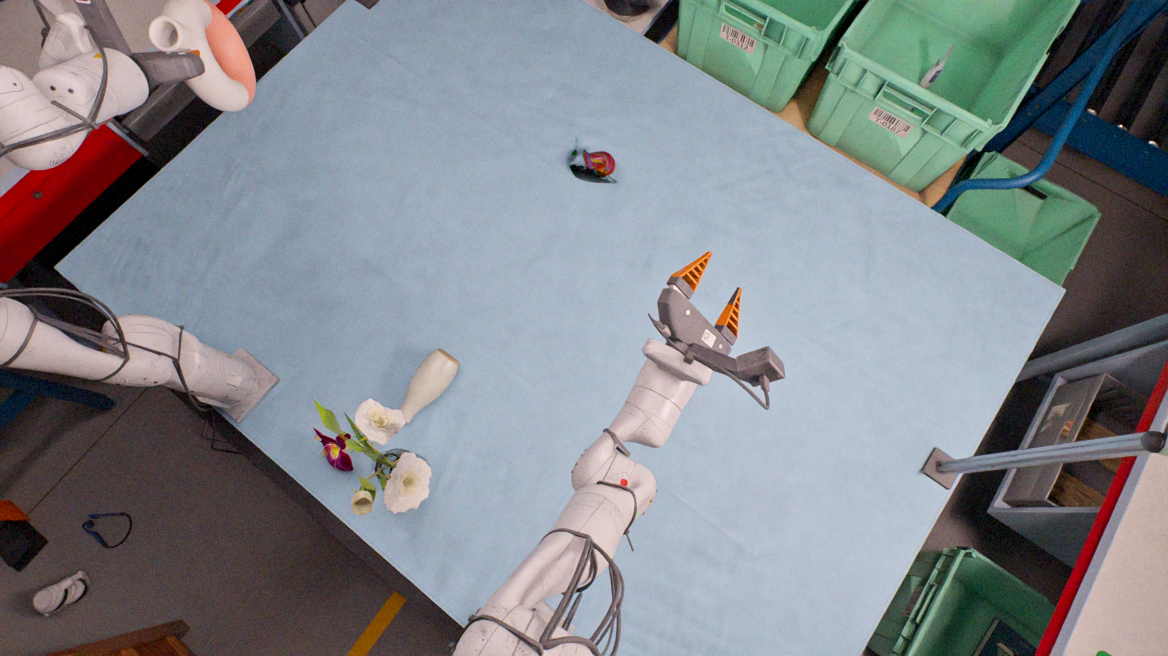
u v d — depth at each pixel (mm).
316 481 1192
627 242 1341
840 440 1211
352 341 1276
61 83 686
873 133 1507
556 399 1238
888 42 1736
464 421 1225
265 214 1365
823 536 1157
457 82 1468
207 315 1295
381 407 962
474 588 1133
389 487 972
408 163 1402
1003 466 1005
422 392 1183
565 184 1384
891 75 1324
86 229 2102
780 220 1355
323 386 1248
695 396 1238
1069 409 1641
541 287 1310
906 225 1350
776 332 1278
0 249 1532
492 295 1305
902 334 1275
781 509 1172
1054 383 1765
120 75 747
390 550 1153
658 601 1125
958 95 1682
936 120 1359
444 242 1343
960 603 1958
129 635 1724
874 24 1660
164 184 1389
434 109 1446
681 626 1112
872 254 1330
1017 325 1280
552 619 459
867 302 1297
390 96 1457
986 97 1587
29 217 1547
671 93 1456
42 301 2123
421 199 1375
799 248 1335
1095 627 1125
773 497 1179
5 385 1756
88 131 695
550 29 1514
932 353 1263
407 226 1355
